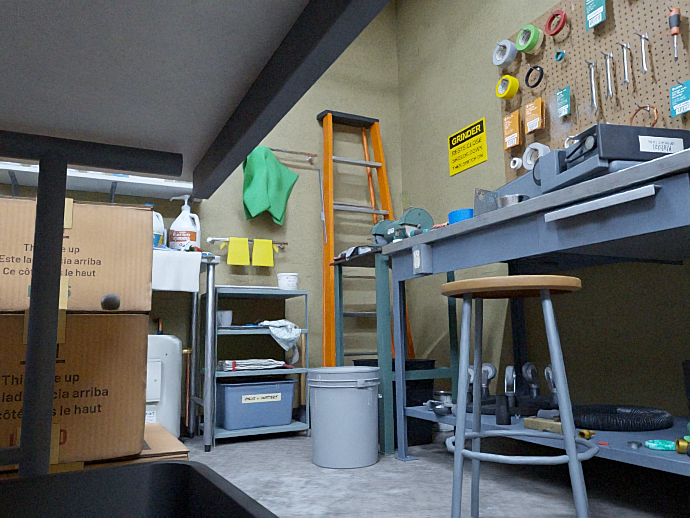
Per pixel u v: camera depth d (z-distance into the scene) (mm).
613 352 2153
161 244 2704
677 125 1940
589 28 2241
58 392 708
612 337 2161
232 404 2603
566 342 2362
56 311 503
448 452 2287
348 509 1550
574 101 2388
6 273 764
